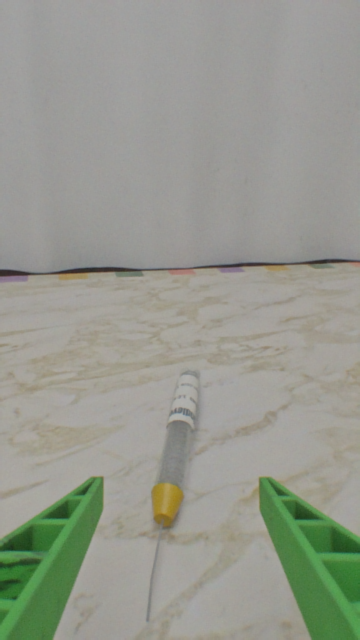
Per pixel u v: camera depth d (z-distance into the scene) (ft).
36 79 1.340
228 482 0.634
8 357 0.966
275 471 0.659
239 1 1.414
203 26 1.393
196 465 0.665
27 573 0.252
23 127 1.383
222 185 1.656
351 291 1.515
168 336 1.103
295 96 1.602
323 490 0.627
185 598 0.471
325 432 0.755
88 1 1.328
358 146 1.769
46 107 1.387
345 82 1.628
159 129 1.492
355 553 0.273
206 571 0.501
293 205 1.767
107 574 0.493
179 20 1.373
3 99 1.362
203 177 1.606
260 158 1.674
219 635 0.438
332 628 0.212
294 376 0.935
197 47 1.412
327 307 1.353
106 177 1.558
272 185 1.730
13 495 0.596
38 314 1.207
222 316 1.247
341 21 1.529
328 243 1.929
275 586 0.488
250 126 1.600
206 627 0.444
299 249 1.859
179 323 1.186
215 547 0.531
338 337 1.139
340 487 0.634
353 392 0.884
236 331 1.150
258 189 1.726
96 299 1.339
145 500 0.596
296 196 1.754
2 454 0.671
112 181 1.567
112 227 1.638
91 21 1.352
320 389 0.889
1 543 0.271
